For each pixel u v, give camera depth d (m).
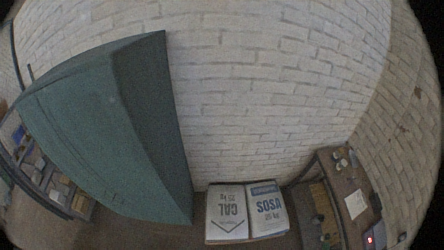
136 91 0.365
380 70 0.558
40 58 0.468
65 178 1.072
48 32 0.371
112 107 0.309
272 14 0.506
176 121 0.866
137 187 0.628
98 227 1.173
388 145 0.551
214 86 0.777
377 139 0.700
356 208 0.584
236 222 1.101
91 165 0.517
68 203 0.903
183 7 0.495
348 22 0.425
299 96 0.811
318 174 1.608
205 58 0.669
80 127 0.355
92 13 0.425
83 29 0.469
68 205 0.885
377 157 0.677
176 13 0.516
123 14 0.477
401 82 0.347
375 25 0.337
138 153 0.430
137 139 0.386
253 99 0.833
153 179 0.549
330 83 0.726
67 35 0.457
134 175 0.540
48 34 0.381
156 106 0.529
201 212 1.507
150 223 1.360
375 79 0.629
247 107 0.878
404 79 0.302
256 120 0.938
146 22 0.528
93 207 1.290
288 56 0.645
